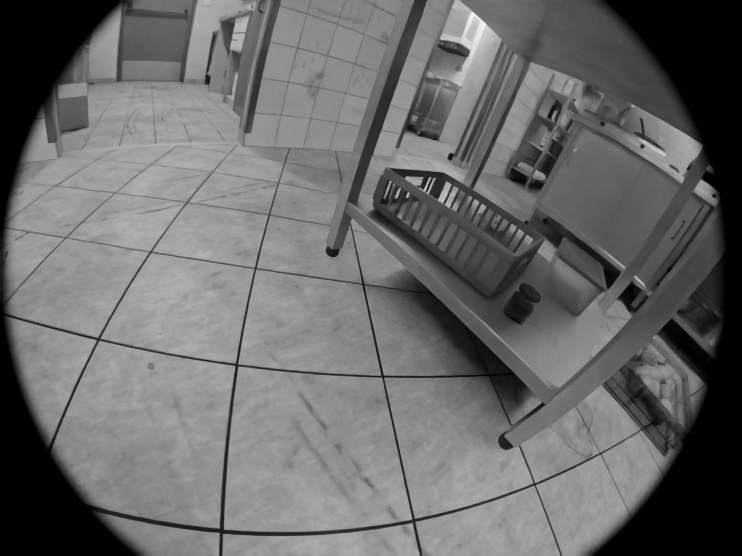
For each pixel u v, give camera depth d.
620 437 0.613
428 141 3.844
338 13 1.241
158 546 0.234
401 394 0.584
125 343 0.452
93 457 0.281
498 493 0.440
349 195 0.773
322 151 1.803
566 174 1.656
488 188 2.576
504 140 3.108
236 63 2.229
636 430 0.648
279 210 1.031
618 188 1.402
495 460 0.501
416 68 1.787
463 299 0.578
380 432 0.501
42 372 0.325
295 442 0.440
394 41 0.545
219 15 2.821
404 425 0.526
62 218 0.619
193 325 0.550
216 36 3.010
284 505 0.349
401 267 0.975
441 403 0.592
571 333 0.611
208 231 0.810
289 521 0.331
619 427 0.645
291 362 0.567
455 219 0.616
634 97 0.566
